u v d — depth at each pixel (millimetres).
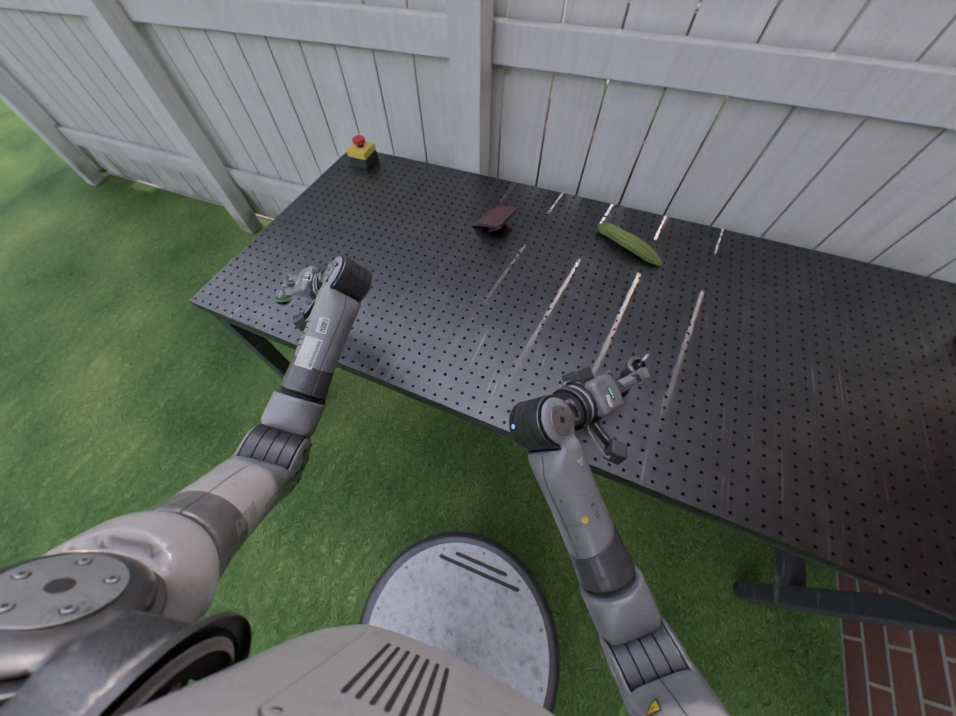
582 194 1183
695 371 700
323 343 533
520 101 1024
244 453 455
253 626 1094
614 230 875
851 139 802
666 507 1223
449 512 1244
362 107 1247
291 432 501
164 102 1465
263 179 1765
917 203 845
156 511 264
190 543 250
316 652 217
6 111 3153
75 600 175
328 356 538
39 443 1443
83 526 1267
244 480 369
